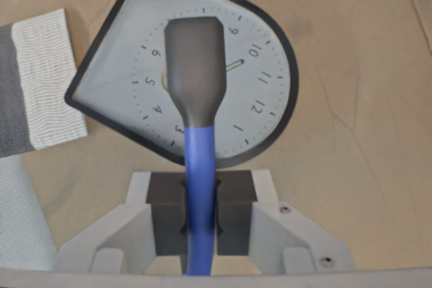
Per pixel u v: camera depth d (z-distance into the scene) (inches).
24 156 10.43
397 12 9.10
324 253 2.69
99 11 10.20
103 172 10.13
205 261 4.26
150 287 2.28
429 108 8.97
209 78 3.42
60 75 9.98
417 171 9.01
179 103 3.54
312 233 2.91
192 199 3.85
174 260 9.86
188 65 3.42
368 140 9.21
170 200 3.63
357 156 9.25
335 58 9.34
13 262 10.42
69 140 9.97
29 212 10.36
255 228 3.50
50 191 10.32
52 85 10.00
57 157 10.30
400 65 9.09
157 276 2.39
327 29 9.37
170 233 3.77
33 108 10.02
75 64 10.04
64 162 10.28
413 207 9.01
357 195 9.24
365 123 9.22
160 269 9.90
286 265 2.65
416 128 9.02
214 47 3.37
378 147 9.17
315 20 9.42
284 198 9.50
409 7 9.05
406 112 9.06
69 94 8.28
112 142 10.11
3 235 10.47
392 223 9.09
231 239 3.72
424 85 8.99
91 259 2.95
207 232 4.03
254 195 3.54
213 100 3.48
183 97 3.50
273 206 3.34
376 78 9.19
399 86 9.09
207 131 3.57
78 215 10.21
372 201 9.18
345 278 2.12
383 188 9.14
